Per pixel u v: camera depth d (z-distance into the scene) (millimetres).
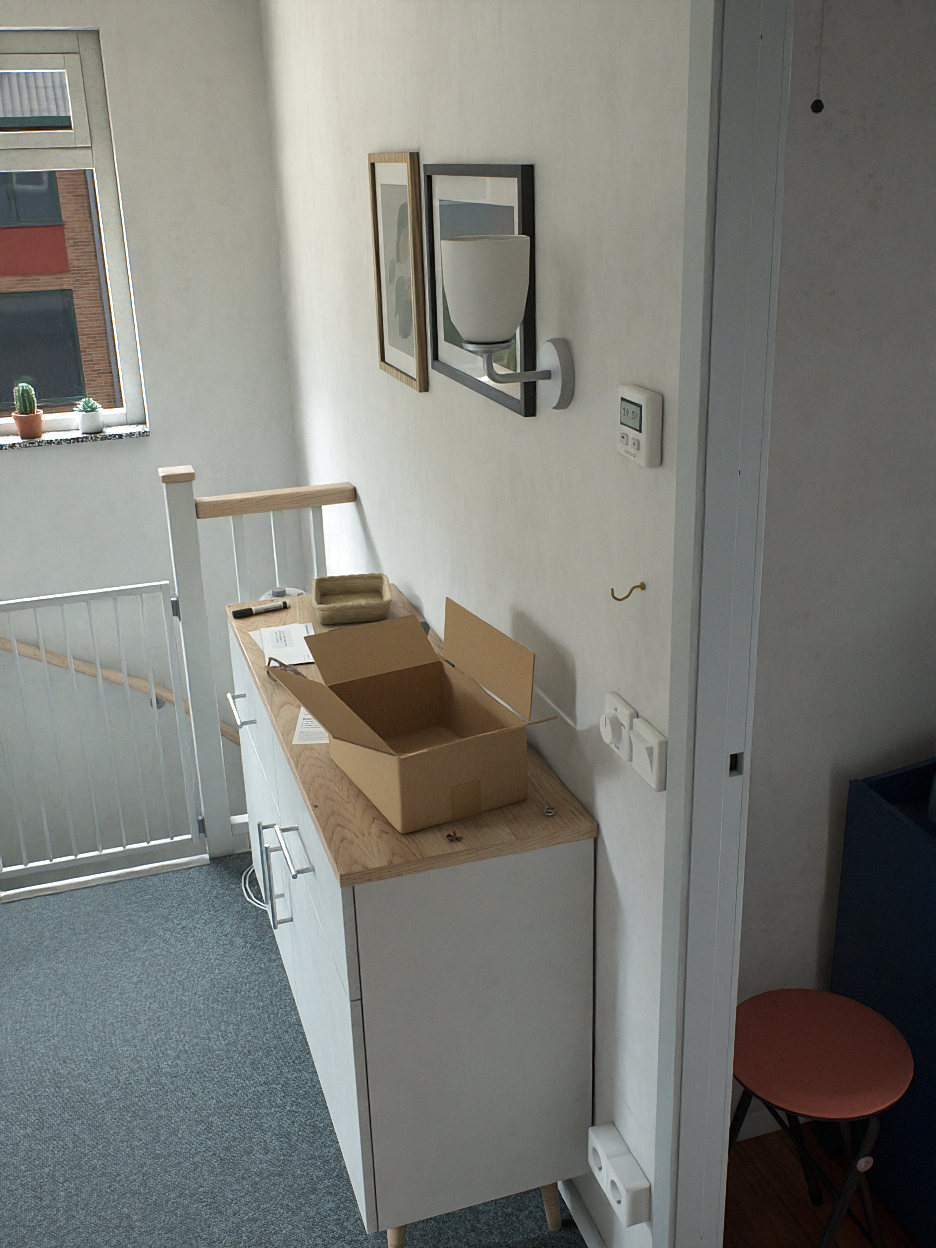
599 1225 2138
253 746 2665
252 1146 2425
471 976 1900
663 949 1677
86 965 2986
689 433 1404
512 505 2056
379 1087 1917
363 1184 1974
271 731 2316
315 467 3727
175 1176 2359
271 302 3860
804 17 1711
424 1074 1935
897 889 2023
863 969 2152
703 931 1628
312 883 2059
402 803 1837
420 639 2169
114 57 3504
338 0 2696
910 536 2060
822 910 2280
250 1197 2307
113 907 3214
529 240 1670
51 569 3923
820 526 1998
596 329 1637
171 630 3189
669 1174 1767
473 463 2228
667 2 1342
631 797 1742
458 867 1827
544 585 1962
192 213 3703
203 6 3530
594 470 1708
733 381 1374
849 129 1786
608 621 1734
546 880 1884
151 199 3656
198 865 3388
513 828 1865
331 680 2068
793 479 1953
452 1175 2023
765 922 2246
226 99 3629
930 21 1770
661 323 1458
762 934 2254
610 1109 2003
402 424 2671
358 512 3227
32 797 4153
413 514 2687
